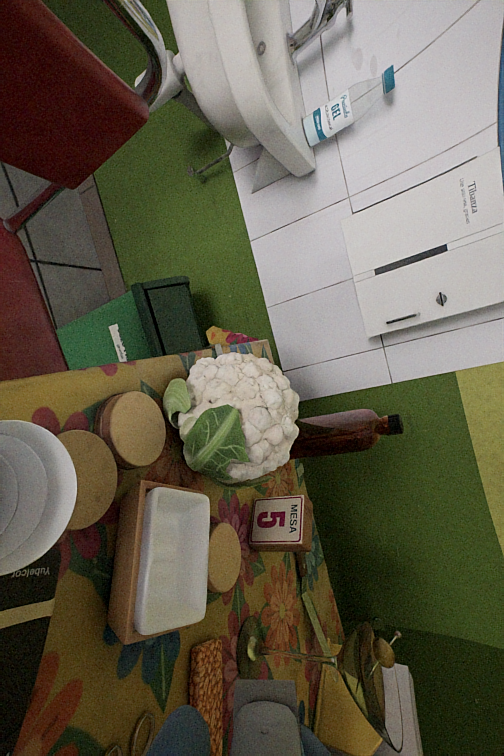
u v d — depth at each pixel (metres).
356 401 1.123
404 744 0.593
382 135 0.982
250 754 0.114
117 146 0.521
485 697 0.978
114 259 1.421
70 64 0.412
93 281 1.413
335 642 0.757
